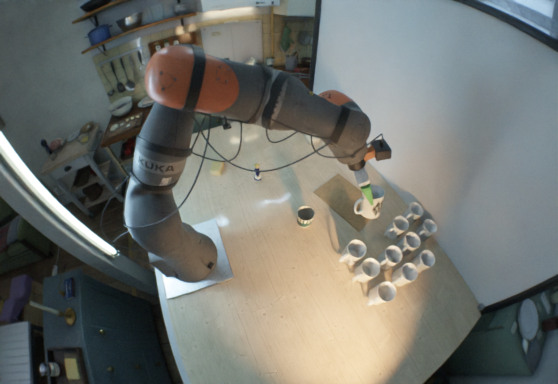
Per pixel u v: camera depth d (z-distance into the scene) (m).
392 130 0.973
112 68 1.296
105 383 0.391
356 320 0.658
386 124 0.999
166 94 0.295
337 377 0.512
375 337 0.605
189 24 1.411
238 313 0.680
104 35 0.975
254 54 1.878
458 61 0.516
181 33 1.438
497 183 0.510
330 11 1.013
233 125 1.477
